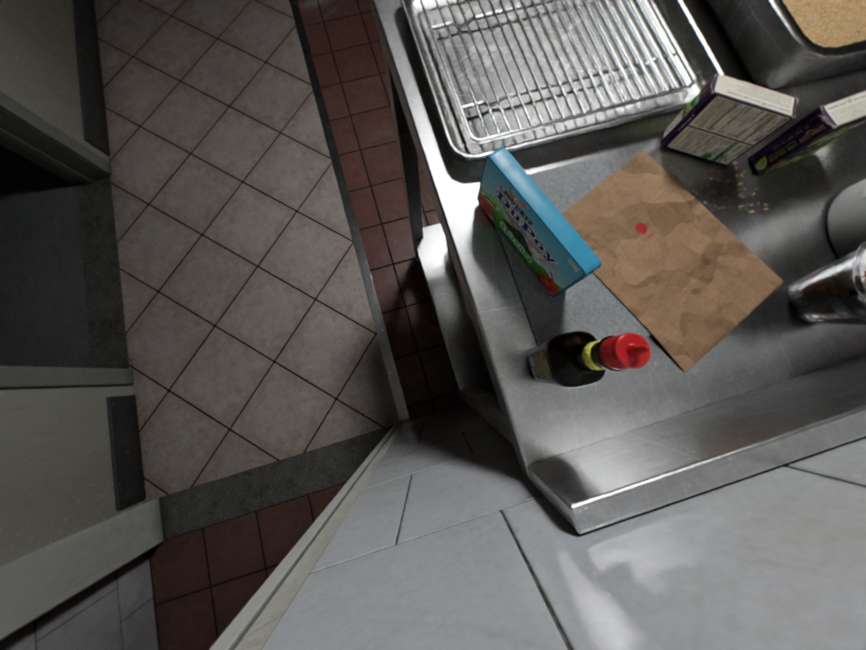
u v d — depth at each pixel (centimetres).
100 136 137.0
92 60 144.9
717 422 26.9
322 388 119.7
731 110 31.4
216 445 115.5
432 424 89.1
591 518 20.6
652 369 32.5
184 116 143.7
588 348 21.4
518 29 41.0
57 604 78.2
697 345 32.7
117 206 134.6
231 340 123.2
